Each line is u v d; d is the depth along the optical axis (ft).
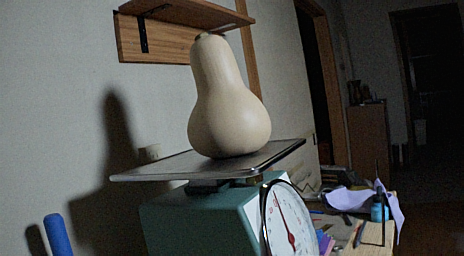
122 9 2.192
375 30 12.704
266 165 1.306
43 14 1.744
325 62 9.513
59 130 1.825
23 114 1.621
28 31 1.655
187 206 1.499
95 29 2.107
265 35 5.095
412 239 6.505
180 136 2.832
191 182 1.743
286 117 5.518
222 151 1.564
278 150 1.632
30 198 1.610
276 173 1.871
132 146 2.339
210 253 1.471
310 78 13.876
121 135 2.257
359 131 10.045
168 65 2.773
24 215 1.562
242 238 1.375
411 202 8.724
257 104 1.607
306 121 6.537
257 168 1.244
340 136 9.640
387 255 1.919
